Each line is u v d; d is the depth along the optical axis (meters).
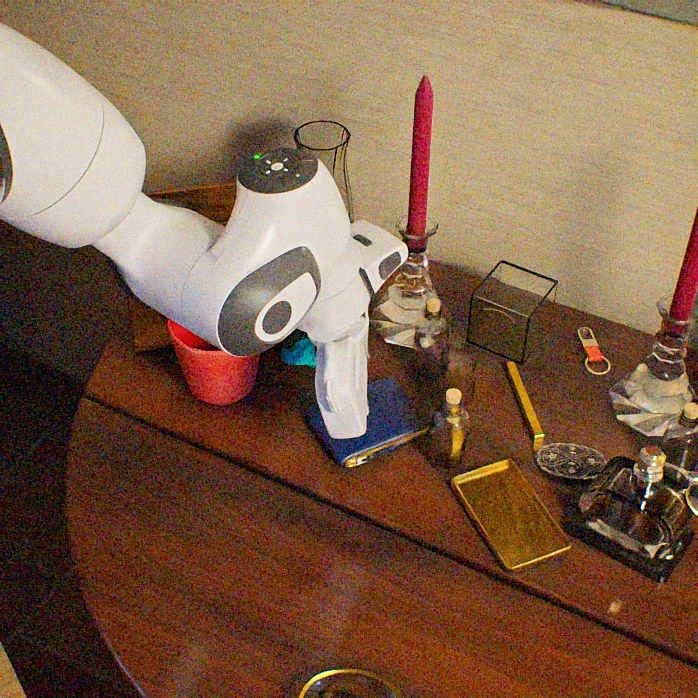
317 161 0.938
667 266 1.326
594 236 1.352
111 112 0.737
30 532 2.010
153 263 0.950
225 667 1.002
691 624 1.038
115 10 1.524
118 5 1.516
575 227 1.358
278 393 1.264
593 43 1.202
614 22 1.176
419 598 1.058
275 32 1.409
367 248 1.047
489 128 1.335
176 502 1.144
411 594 1.061
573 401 1.258
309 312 1.012
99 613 1.044
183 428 1.222
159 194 1.225
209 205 1.241
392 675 0.997
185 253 0.936
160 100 1.585
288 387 1.272
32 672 1.798
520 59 1.258
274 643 1.021
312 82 1.428
